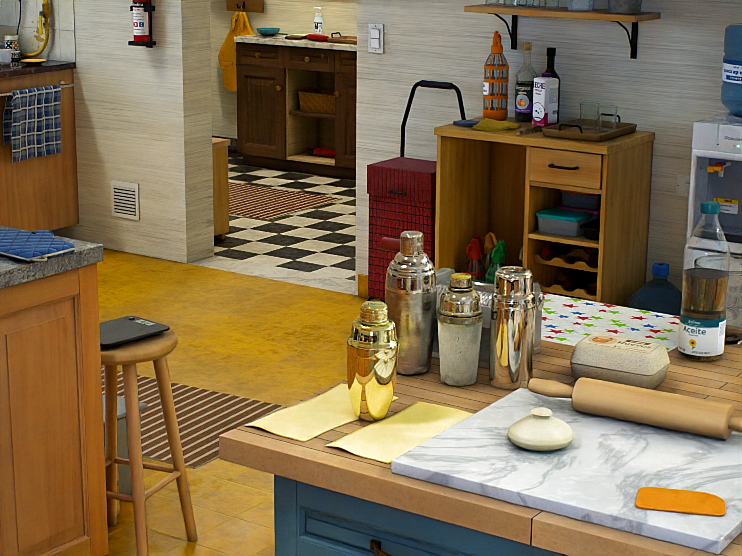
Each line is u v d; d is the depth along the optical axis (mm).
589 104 5766
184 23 6853
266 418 2410
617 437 2287
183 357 5695
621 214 5497
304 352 5770
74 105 7324
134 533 4141
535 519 2037
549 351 2777
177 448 4007
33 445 3510
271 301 6475
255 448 2301
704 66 5473
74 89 7305
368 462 2234
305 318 6224
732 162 5216
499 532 2075
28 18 7380
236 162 9725
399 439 2323
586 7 5691
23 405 3464
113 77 7143
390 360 2366
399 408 2467
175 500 4368
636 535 1987
